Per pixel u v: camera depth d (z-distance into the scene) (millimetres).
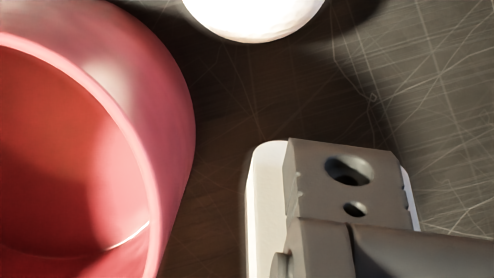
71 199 336
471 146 334
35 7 278
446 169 335
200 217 340
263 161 158
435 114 332
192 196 339
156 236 240
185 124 306
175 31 329
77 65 235
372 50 329
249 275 145
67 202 336
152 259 241
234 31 295
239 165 337
